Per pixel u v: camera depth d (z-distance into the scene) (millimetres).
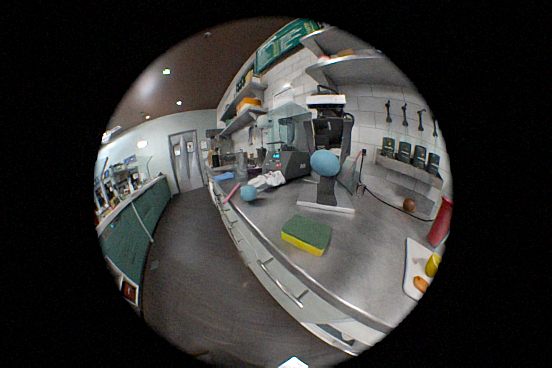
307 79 458
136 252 434
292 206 336
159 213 1473
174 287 497
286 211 311
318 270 138
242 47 429
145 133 1264
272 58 465
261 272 482
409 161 188
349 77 222
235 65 824
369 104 272
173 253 883
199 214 1795
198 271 774
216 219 1677
